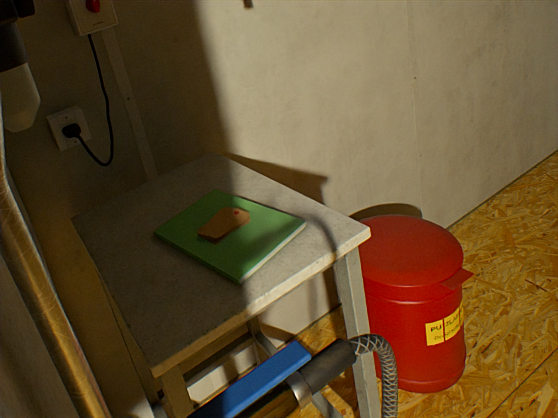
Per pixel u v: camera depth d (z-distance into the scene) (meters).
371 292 1.099
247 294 0.605
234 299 0.602
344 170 1.374
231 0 1.072
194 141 1.107
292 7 1.158
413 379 1.139
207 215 0.805
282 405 0.269
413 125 1.481
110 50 0.961
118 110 0.999
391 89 1.395
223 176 0.952
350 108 1.330
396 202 1.524
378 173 1.450
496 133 1.718
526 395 1.079
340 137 1.336
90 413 0.210
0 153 0.170
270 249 0.666
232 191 0.880
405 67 1.404
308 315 1.437
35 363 0.237
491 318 1.294
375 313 1.119
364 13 1.277
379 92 1.373
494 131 1.709
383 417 0.348
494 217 1.678
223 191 0.890
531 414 1.039
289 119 1.231
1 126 0.170
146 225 0.848
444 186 1.634
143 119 1.031
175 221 0.815
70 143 0.914
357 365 0.782
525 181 1.823
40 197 0.959
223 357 1.210
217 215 0.785
